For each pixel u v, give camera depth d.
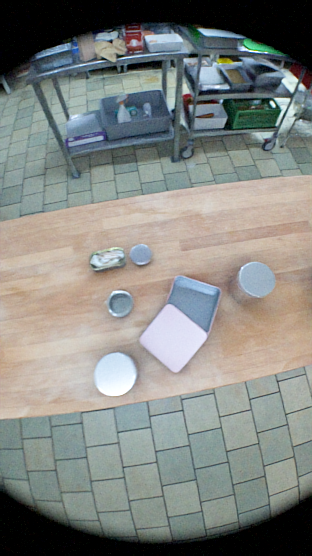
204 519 1.109
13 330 0.628
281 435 1.254
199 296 0.645
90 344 0.614
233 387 1.353
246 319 0.629
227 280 0.666
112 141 1.710
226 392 1.345
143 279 0.671
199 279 0.668
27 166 1.946
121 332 0.623
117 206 0.754
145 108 1.740
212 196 0.761
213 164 1.903
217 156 1.934
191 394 1.346
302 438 1.242
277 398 1.324
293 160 1.922
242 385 1.355
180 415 1.309
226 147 1.969
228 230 0.719
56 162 1.947
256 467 1.202
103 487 1.181
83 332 0.625
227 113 1.755
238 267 0.678
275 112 1.620
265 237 0.709
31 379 0.585
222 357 0.598
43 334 0.624
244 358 0.596
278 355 0.596
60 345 0.614
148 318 0.634
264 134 2.030
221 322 0.627
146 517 1.121
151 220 0.734
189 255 0.693
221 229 0.720
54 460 1.229
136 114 1.798
